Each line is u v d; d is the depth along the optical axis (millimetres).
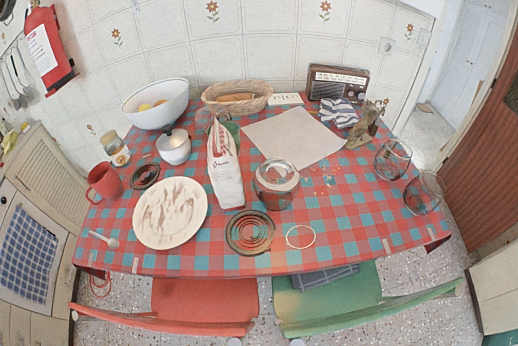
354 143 544
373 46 606
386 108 861
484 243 812
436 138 1859
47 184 671
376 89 774
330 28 558
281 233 380
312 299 545
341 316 307
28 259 414
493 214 764
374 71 700
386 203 421
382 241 361
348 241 366
